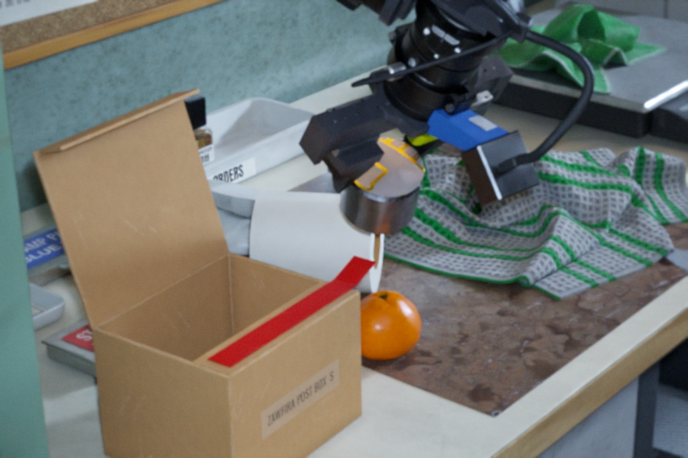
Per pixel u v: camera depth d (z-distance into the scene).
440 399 1.142
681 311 1.272
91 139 1.045
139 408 1.035
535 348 1.211
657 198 1.468
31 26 1.442
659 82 1.630
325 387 1.068
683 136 1.595
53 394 1.158
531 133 1.662
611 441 1.291
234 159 1.519
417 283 1.323
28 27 1.440
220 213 1.386
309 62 1.802
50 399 1.152
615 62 1.688
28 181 1.502
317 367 1.055
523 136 1.654
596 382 1.175
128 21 1.533
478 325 1.249
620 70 1.670
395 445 1.084
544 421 1.121
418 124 1.074
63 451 1.084
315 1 1.782
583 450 1.251
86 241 1.035
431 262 1.355
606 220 1.386
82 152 1.038
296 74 1.789
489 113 1.724
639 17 1.860
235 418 0.985
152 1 1.559
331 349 1.065
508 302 1.286
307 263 1.266
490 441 1.086
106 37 1.516
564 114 1.660
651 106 1.575
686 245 1.385
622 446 1.312
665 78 1.643
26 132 1.484
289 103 1.792
